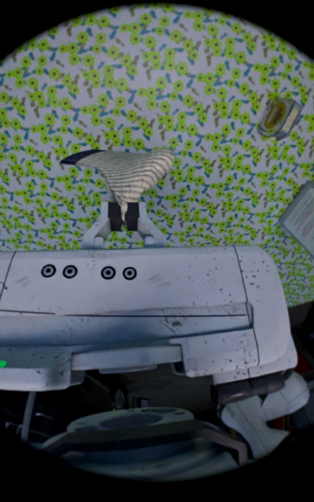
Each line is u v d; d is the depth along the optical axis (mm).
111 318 107
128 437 68
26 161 431
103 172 189
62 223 534
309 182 493
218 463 57
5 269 110
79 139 415
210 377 111
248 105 395
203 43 325
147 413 108
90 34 304
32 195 480
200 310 115
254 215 560
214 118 408
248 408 481
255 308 116
